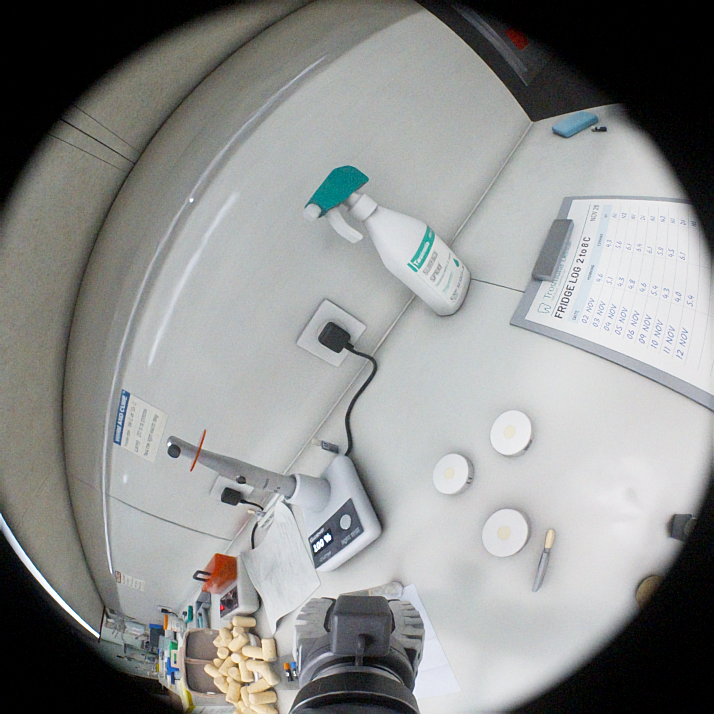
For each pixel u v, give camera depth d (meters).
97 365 0.306
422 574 0.184
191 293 0.325
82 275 0.242
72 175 0.115
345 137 0.285
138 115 0.140
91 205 0.179
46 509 0.241
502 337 0.246
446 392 0.282
